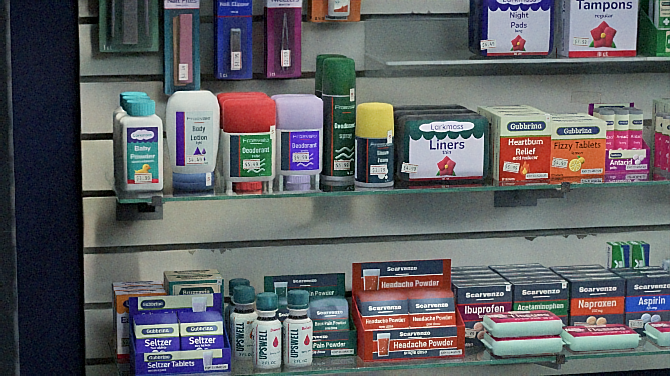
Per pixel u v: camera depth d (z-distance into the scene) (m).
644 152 2.266
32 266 2.258
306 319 2.151
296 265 2.318
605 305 2.291
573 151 2.223
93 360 2.292
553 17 2.226
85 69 2.209
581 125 2.219
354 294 2.236
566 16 2.236
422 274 2.252
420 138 2.157
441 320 2.224
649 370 2.484
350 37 2.279
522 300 2.264
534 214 2.382
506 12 2.207
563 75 2.356
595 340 2.232
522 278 2.291
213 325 2.155
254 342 2.145
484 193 2.360
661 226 2.442
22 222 2.245
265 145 2.111
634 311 2.302
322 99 2.178
